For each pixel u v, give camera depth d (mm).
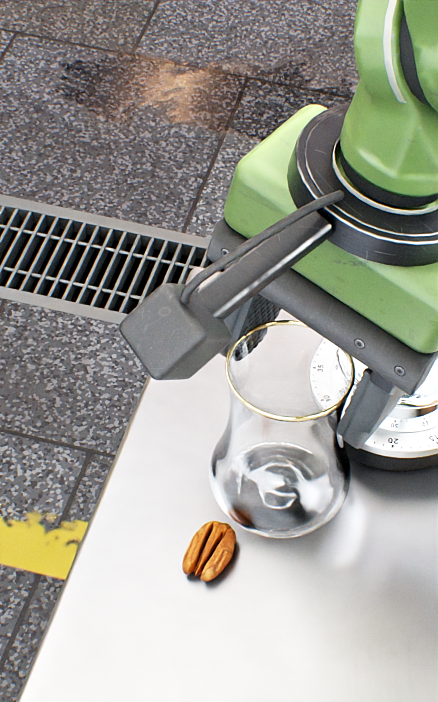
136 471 639
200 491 633
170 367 454
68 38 2416
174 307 452
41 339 1977
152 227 2127
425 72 436
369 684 575
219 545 605
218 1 2500
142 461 642
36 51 2390
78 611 591
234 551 613
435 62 432
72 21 2447
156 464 641
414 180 477
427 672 579
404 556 615
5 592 1715
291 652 583
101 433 1876
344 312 520
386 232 483
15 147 2232
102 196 2168
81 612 591
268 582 604
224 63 2388
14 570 1735
